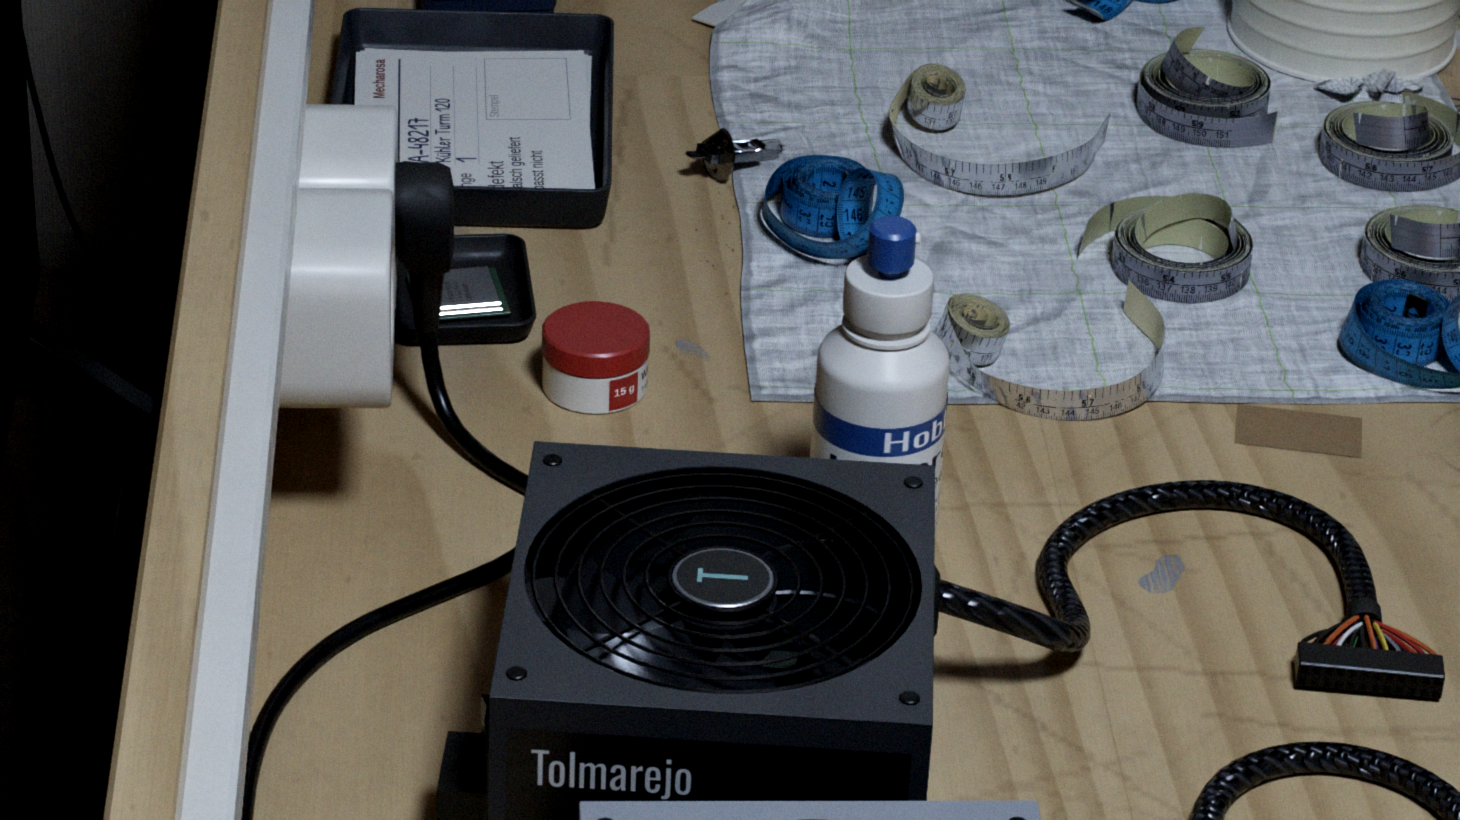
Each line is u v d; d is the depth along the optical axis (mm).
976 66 1746
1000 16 1792
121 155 2284
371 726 1301
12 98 1945
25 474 2094
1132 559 1406
